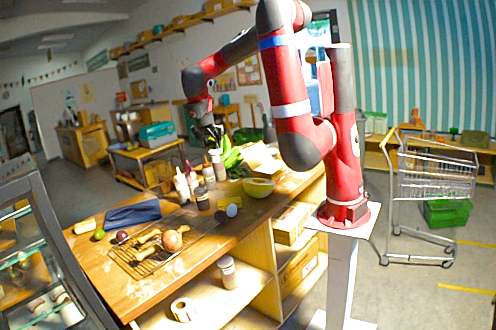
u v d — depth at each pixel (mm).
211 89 5353
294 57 677
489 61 2229
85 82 7057
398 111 3234
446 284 1429
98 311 569
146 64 6560
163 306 1119
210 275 1311
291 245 1462
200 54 5223
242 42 900
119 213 1206
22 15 4195
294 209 1631
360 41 3241
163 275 792
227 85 5027
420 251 1822
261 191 1143
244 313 1487
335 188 905
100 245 974
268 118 4695
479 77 2388
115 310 644
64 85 6555
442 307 1266
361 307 1483
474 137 2548
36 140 8732
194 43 5227
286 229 1445
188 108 965
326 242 1879
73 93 6814
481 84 2397
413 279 1580
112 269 827
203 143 1119
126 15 6432
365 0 2982
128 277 787
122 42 7108
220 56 987
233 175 1453
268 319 1421
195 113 971
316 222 973
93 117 5373
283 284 1510
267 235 1188
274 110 731
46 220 474
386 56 3094
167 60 5971
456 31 2391
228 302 1122
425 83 2883
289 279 1552
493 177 2342
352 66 3462
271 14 651
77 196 3865
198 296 1173
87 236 1045
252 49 905
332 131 844
